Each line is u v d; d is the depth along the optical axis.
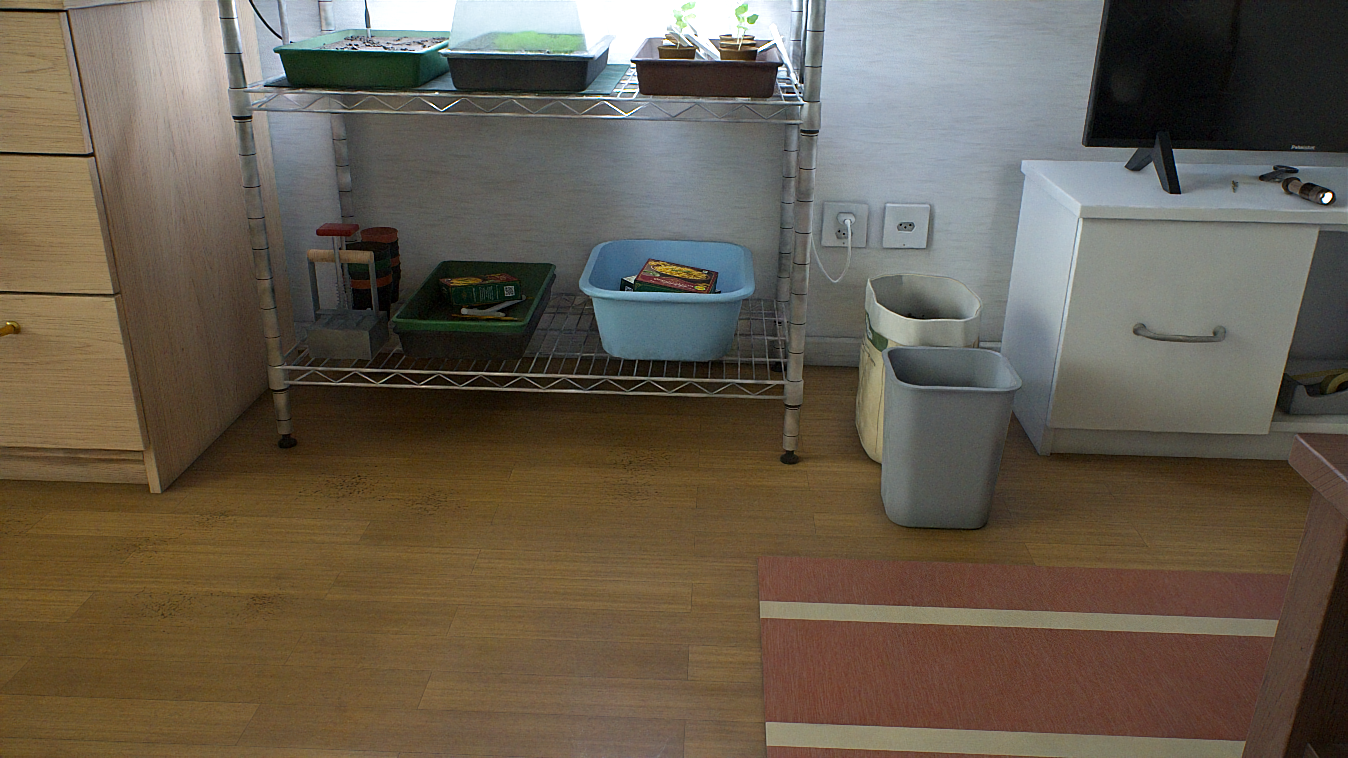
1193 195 1.750
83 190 1.495
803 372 2.216
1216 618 1.429
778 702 1.257
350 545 1.568
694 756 1.179
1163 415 1.820
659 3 1.998
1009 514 1.686
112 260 1.546
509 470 1.793
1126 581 1.507
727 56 1.648
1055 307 1.816
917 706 1.255
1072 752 1.189
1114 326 1.763
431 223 2.175
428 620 1.402
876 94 2.046
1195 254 1.713
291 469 1.783
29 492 1.697
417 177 2.140
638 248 2.082
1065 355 1.786
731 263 2.063
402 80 1.641
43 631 1.367
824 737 1.204
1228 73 1.773
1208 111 1.797
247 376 1.999
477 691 1.273
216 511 1.652
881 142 2.080
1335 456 0.927
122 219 1.565
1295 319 1.748
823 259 2.174
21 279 1.549
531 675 1.302
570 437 1.914
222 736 1.196
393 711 1.239
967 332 1.713
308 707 1.243
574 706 1.252
